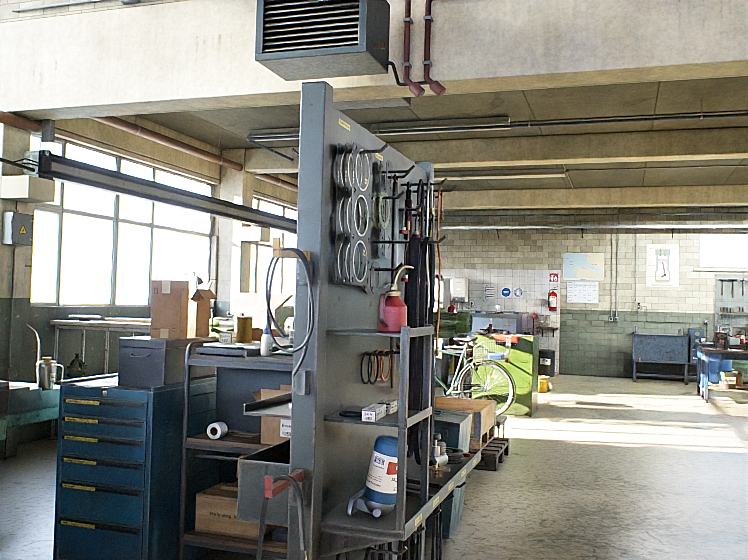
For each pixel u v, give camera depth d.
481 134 8.782
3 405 3.557
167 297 3.827
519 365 9.344
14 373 6.232
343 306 2.129
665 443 7.677
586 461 6.679
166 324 3.823
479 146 8.964
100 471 3.630
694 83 6.573
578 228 15.118
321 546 1.964
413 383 2.353
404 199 2.703
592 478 6.021
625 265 14.860
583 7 4.661
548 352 14.495
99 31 5.825
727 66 4.475
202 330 4.061
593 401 10.955
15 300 6.232
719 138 8.126
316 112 1.948
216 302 9.983
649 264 14.714
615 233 14.946
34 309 6.903
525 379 9.313
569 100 7.230
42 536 4.217
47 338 7.065
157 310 3.838
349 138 2.156
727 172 10.756
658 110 7.502
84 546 3.641
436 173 11.384
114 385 3.746
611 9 4.607
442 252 16.054
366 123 8.393
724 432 8.466
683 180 11.524
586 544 4.340
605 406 10.435
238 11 5.439
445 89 4.868
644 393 12.162
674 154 8.265
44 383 3.907
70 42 5.910
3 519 4.510
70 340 7.361
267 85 5.338
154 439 3.571
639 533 4.578
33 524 4.430
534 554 4.142
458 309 15.889
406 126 8.242
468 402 7.065
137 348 3.716
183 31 5.581
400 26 5.039
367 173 2.311
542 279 15.360
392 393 2.596
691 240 14.493
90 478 3.647
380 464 2.001
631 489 5.688
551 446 7.351
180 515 3.595
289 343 3.703
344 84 5.150
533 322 15.130
